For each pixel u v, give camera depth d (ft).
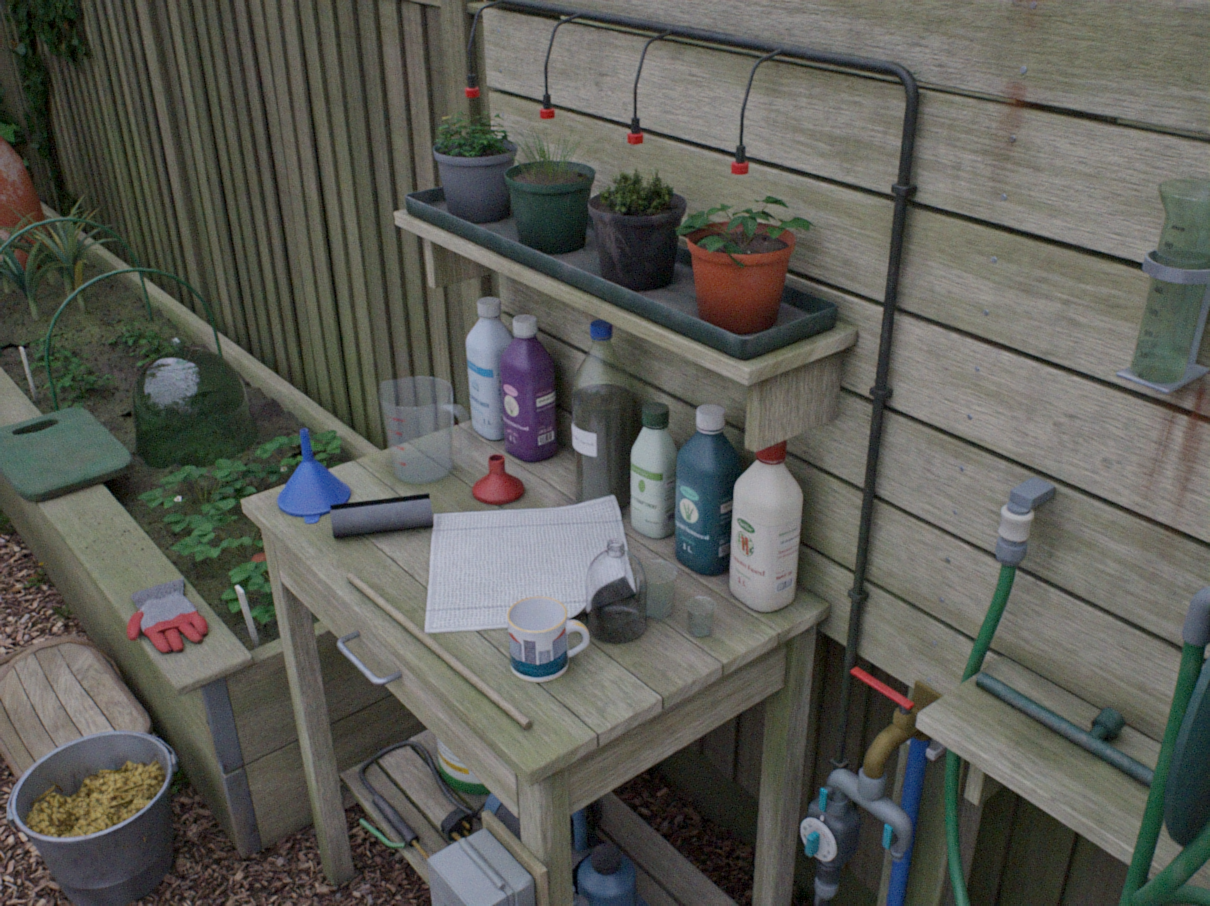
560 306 6.315
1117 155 3.637
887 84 4.224
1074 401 4.029
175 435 9.526
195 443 9.999
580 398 5.874
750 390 4.576
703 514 5.364
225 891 7.456
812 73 4.473
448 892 4.738
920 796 5.143
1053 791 3.985
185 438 10.029
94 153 14.354
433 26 7.560
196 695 7.216
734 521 5.204
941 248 4.261
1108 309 3.823
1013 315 4.112
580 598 5.365
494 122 6.257
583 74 5.548
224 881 7.561
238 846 7.645
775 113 4.683
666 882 6.561
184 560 8.426
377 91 8.360
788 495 5.018
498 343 6.483
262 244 11.004
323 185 9.616
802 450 5.177
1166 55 3.427
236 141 10.650
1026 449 4.246
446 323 8.638
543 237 5.424
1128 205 3.660
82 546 8.148
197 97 11.107
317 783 7.039
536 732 4.599
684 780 8.101
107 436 9.405
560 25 5.293
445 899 4.794
